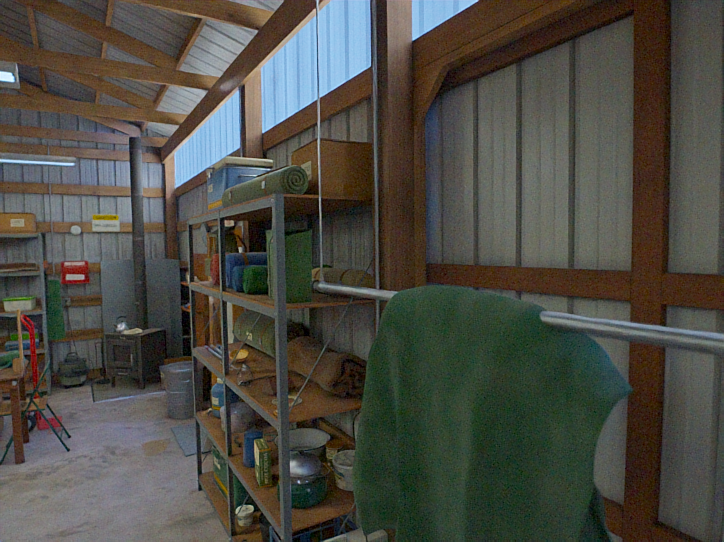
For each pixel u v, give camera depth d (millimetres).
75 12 3924
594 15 1458
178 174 7117
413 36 2170
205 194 5702
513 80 1789
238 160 3033
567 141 1606
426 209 2269
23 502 3445
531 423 984
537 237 1728
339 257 2872
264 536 2704
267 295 2512
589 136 1536
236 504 3080
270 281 2357
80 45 4786
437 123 2174
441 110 2170
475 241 2013
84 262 6684
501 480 1044
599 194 1516
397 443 1292
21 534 3047
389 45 2051
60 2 4041
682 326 1319
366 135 2552
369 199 2215
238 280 2636
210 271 3187
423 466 1277
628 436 1427
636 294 1390
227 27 3765
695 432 1298
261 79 3896
